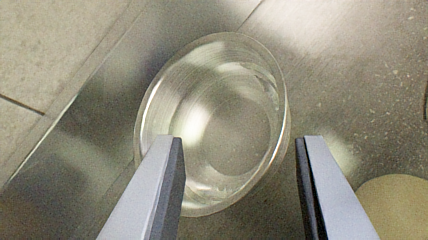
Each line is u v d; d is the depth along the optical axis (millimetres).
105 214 458
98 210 467
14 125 430
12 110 423
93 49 430
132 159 466
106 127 437
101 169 455
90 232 460
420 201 279
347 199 82
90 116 425
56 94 434
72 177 445
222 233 362
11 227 441
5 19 386
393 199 289
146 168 98
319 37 386
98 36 426
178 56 410
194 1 419
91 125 429
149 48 420
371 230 74
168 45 427
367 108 331
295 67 388
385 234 283
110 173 462
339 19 381
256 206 353
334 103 350
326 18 390
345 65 358
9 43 396
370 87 337
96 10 415
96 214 466
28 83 418
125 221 83
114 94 426
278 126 309
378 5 363
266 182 325
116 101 430
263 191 355
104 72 412
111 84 420
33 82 420
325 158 94
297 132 359
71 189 451
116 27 416
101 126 434
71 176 444
